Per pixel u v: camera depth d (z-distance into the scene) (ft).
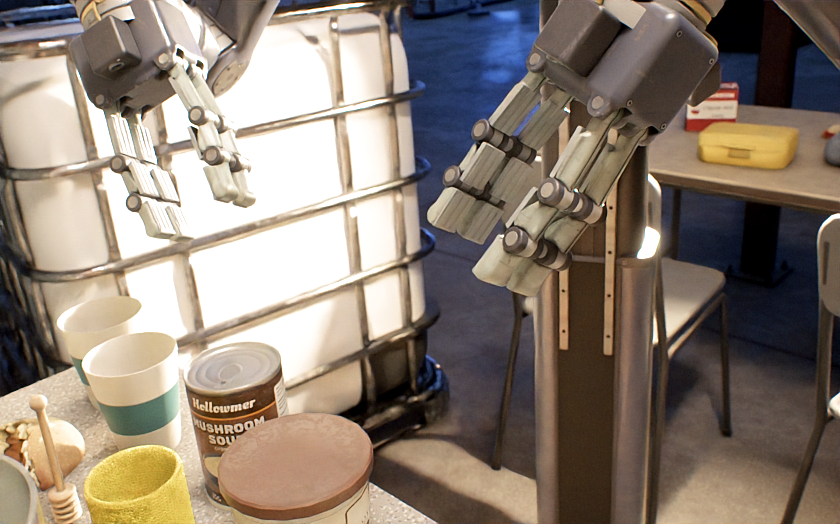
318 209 6.044
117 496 1.869
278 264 6.086
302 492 1.650
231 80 3.200
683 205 12.591
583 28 1.369
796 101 18.636
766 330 8.689
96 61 1.926
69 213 5.087
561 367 3.598
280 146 5.841
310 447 1.794
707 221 11.866
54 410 2.541
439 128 18.762
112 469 1.845
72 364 5.381
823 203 5.466
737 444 6.879
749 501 6.208
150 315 5.548
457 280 10.538
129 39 1.954
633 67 1.358
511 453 6.996
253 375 1.960
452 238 11.991
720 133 6.237
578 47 1.376
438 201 1.651
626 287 3.339
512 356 6.529
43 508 2.089
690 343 8.548
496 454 6.760
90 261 5.226
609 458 3.678
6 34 6.730
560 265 1.540
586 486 3.785
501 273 1.504
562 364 3.591
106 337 2.387
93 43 1.933
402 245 6.718
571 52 1.378
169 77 2.021
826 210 5.699
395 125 6.339
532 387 7.968
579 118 3.168
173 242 5.517
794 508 5.053
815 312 8.988
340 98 5.999
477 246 11.614
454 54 29.795
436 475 6.789
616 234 3.286
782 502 6.171
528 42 31.346
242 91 5.554
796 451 6.732
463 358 8.609
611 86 1.380
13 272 5.968
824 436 6.893
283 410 2.011
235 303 5.941
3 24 23.646
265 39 5.725
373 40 6.174
